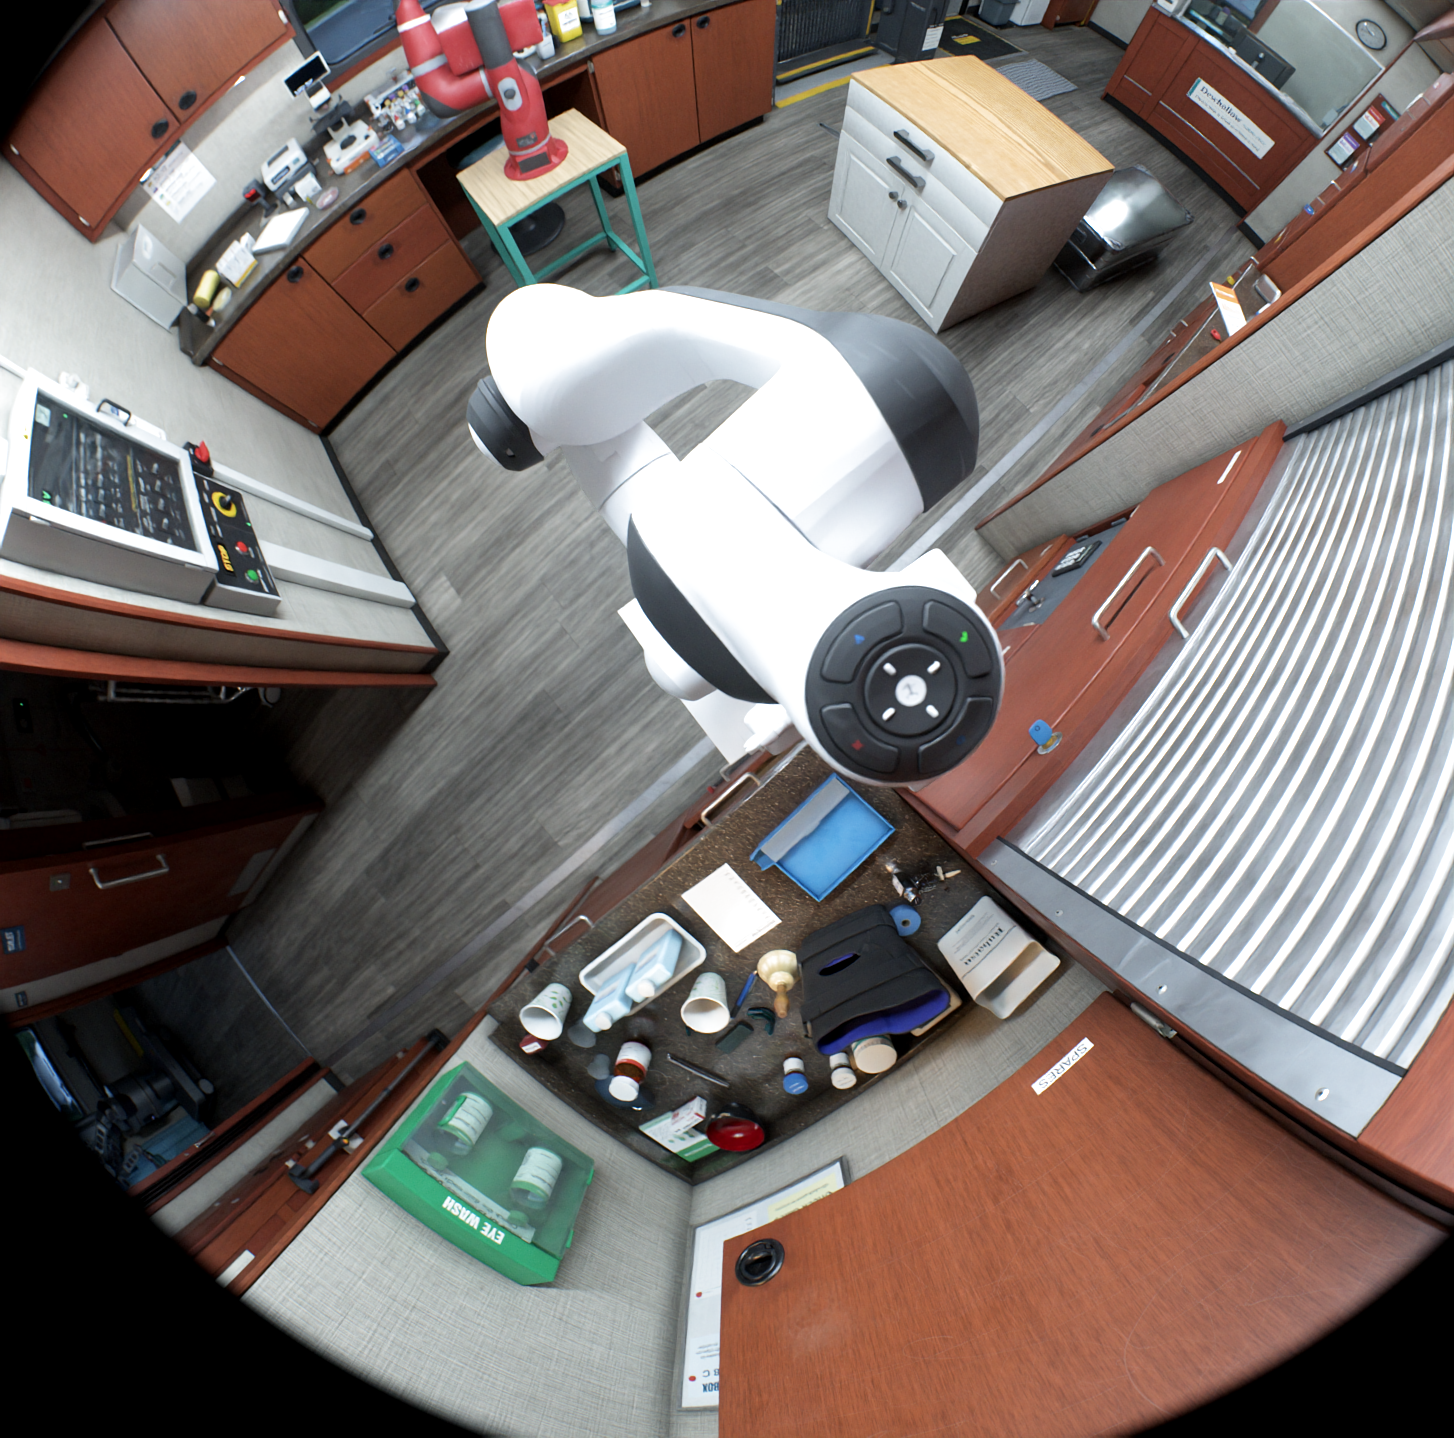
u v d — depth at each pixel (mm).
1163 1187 147
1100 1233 140
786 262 2116
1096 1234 141
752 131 2260
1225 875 283
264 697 1551
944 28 2641
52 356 306
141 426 642
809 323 261
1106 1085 265
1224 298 1198
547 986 811
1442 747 179
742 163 2210
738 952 858
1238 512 661
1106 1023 324
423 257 1556
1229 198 2503
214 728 1571
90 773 850
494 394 453
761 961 852
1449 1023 58
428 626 1734
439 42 776
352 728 1671
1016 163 1373
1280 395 680
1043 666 837
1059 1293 105
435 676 1741
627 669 1807
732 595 205
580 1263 345
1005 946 735
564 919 1312
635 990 699
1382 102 1008
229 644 775
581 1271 327
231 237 1037
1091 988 661
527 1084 691
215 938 1292
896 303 2118
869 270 2138
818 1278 200
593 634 1817
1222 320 1187
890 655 178
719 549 210
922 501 246
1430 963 100
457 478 1865
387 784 1652
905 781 187
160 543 542
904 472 228
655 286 1982
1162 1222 121
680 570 216
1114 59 2816
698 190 2162
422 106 1125
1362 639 314
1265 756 340
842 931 820
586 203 2116
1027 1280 129
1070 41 2796
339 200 1075
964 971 752
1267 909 229
